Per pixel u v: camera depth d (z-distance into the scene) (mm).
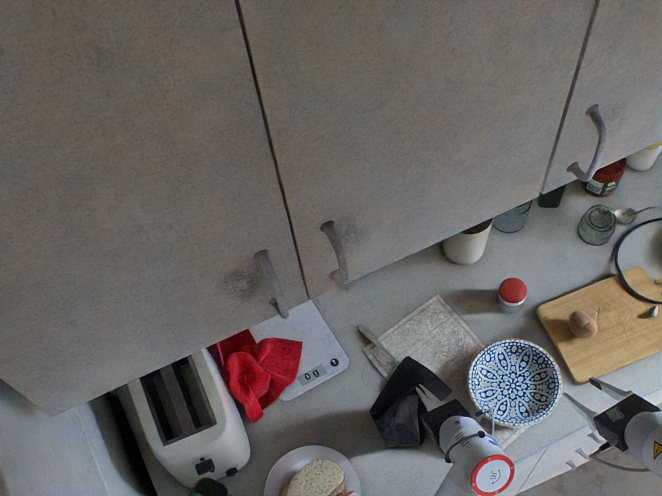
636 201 1830
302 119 805
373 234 1078
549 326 1699
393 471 1601
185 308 1012
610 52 969
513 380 1663
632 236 1797
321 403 1652
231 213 885
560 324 1701
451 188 1071
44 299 858
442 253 1780
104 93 658
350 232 1045
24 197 716
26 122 646
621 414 1147
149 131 719
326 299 1738
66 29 591
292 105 780
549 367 1653
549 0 829
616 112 1108
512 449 1619
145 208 808
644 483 1590
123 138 712
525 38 865
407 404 1578
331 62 754
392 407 1533
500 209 1197
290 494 1535
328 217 987
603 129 1063
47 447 1102
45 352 947
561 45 908
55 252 800
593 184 1794
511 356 1681
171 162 768
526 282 1755
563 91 995
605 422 1148
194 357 1482
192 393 1532
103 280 879
